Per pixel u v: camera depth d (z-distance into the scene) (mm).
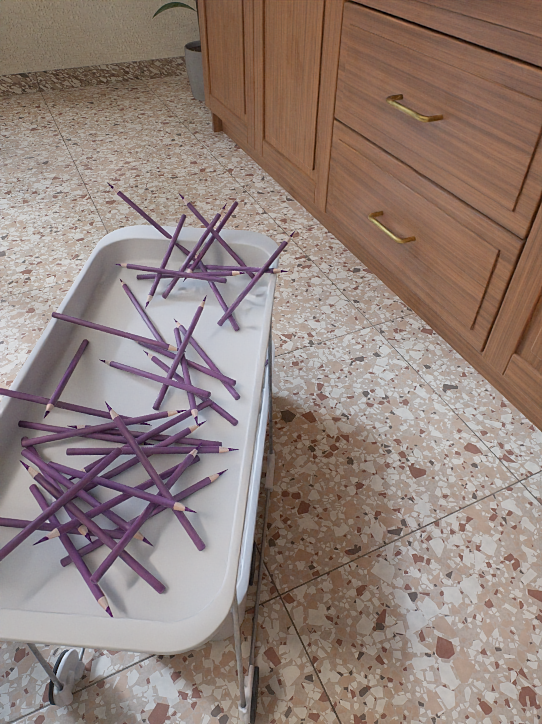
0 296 1102
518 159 684
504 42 658
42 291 1116
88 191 1452
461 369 964
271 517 741
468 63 717
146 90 2085
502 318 796
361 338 1022
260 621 640
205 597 335
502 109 684
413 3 776
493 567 694
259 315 542
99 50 2057
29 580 341
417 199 888
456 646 623
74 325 520
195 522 372
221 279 544
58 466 388
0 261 1196
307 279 1163
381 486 781
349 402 901
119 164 1581
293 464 807
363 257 1200
